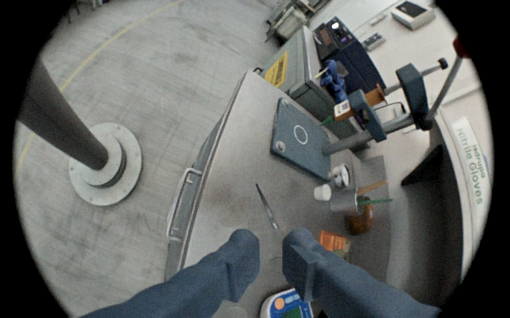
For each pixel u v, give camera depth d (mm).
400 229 341
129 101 855
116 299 471
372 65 378
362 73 423
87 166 484
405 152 412
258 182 257
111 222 637
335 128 508
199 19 1439
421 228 275
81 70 615
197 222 188
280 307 179
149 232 758
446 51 215
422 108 142
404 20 380
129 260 628
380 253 347
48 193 394
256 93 312
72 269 365
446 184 186
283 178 289
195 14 1428
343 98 413
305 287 54
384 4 546
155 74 1006
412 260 255
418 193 326
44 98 121
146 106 926
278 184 279
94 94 692
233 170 237
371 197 466
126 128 783
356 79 456
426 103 131
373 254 366
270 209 255
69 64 533
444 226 202
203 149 480
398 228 349
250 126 278
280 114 313
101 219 603
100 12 673
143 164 844
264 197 255
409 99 144
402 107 421
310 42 506
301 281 59
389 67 534
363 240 424
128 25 892
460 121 123
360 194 304
